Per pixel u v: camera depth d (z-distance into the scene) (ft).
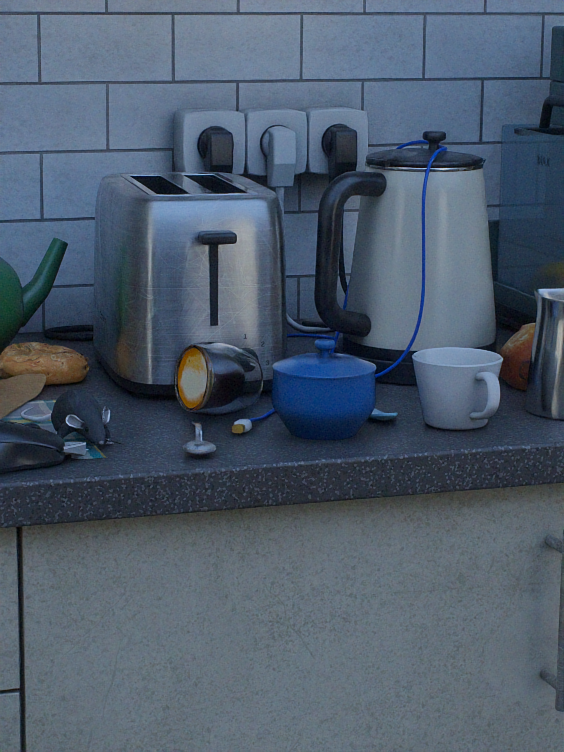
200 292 5.877
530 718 5.743
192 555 5.295
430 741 5.652
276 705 5.471
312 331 7.038
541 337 5.755
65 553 5.178
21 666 5.256
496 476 5.428
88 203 6.961
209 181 6.538
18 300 6.400
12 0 6.727
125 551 5.231
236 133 6.937
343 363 5.450
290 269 7.256
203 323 5.897
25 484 5.003
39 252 6.942
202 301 5.884
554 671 5.736
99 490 5.068
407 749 5.634
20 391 6.002
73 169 6.918
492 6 7.291
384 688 5.568
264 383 5.991
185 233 5.839
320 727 5.529
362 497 5.312
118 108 6.923
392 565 5.494
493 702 5.692
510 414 5.804
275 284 5.958
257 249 5.904
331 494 5.279
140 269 5.866
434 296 6.174
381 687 5.564
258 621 5.399
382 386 6.169
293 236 7.232
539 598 5.668
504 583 5.620
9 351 6.185
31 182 6.880
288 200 7.196
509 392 6.102
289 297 7.278
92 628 5.247
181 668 5.355
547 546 5.640
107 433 5.406
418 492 5.362
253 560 5.355
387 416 5.642
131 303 5.911
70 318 7.028
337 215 6.080
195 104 7.009
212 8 6.955
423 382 5.579
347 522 5.421
